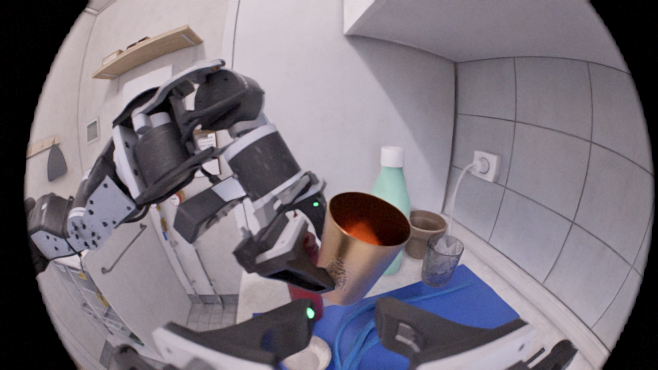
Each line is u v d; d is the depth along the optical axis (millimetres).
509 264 337
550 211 246
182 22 540
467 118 454
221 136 862
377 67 393
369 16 251
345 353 242
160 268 853
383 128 450
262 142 148
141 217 163
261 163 149
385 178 367
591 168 139
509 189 356
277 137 161
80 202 71
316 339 246
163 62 599
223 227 1024
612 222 86
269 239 121
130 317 433
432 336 56
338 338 265
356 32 333
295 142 409
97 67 345
